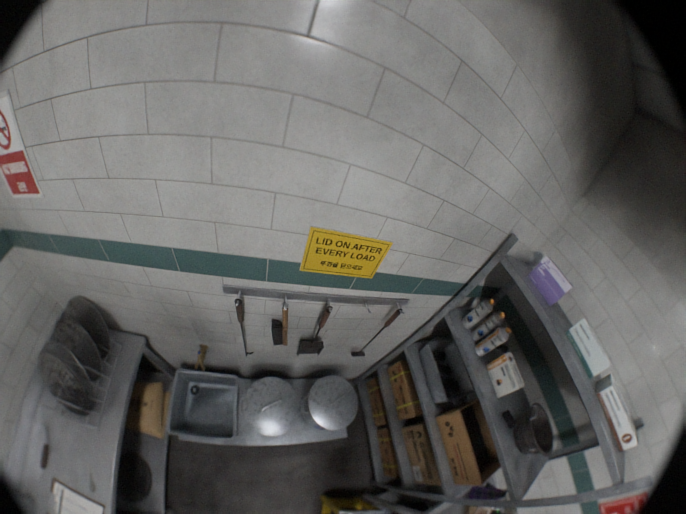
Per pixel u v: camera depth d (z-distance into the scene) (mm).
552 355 609
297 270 600
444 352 1205
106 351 569
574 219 552
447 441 762
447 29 194
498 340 678
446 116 322
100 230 352
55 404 303
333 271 620
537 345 703
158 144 275
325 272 618
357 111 314
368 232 533
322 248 546
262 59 225
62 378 320
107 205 316
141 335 782
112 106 186
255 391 949
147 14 107
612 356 317
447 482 630
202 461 964
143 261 466
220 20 161
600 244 426
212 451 1045
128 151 259
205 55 196
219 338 860
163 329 755
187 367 1158
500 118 314
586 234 494
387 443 1245
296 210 454
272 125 312
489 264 693
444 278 759
